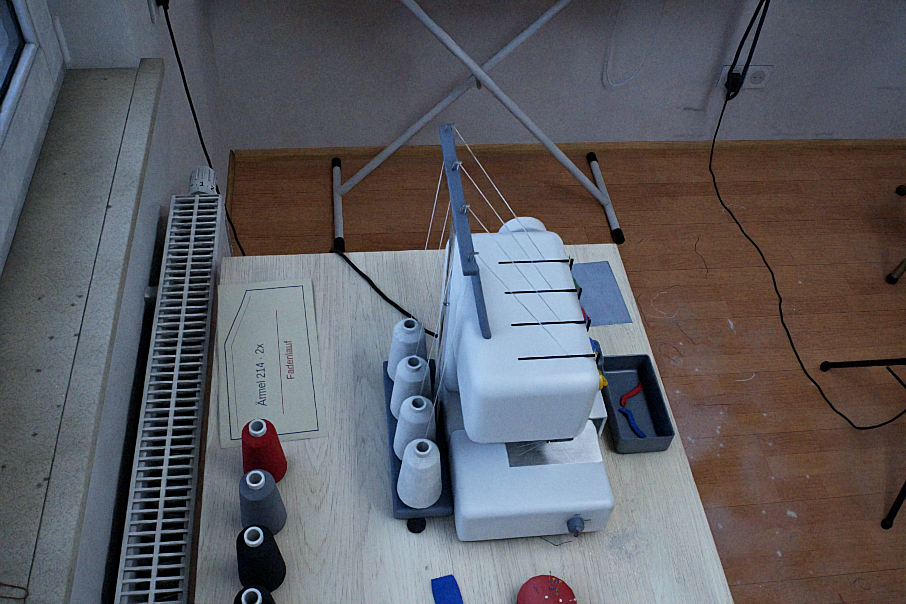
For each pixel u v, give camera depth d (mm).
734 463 2099
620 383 1303
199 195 1582
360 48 2473
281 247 2486
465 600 1069
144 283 1463
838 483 2078
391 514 1141
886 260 2611
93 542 1106
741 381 2268
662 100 2735
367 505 1147
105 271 1160
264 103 2580
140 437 1238
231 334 1314
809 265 2575
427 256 1458
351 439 1213
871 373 2313
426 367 1140
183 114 1899
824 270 2565
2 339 1074
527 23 2469
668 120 2800
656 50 2586
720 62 2644
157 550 1127
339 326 1346
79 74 1450
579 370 961
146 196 1504
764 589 1887
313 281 1405
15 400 1016
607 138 2831
